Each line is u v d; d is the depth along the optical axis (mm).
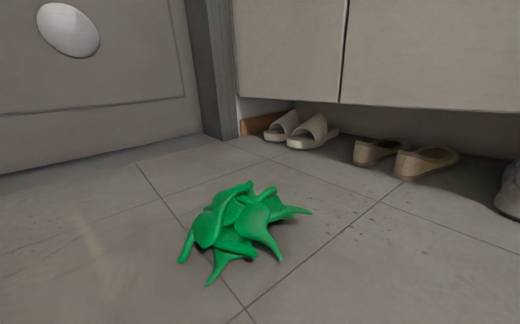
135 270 278
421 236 303
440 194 397
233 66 752
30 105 587
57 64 596
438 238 298
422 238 300
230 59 728
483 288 232
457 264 260
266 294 237
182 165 608
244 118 846
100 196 468
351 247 292
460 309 214
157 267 280
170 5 717
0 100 555
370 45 399
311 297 231
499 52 288
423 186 426
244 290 243
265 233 280
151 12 691
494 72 296
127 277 269
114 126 714
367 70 415
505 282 238
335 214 360
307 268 265
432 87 348
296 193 431
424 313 211
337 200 398
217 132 813
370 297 227
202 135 898
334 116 826
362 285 240
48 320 228
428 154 554
